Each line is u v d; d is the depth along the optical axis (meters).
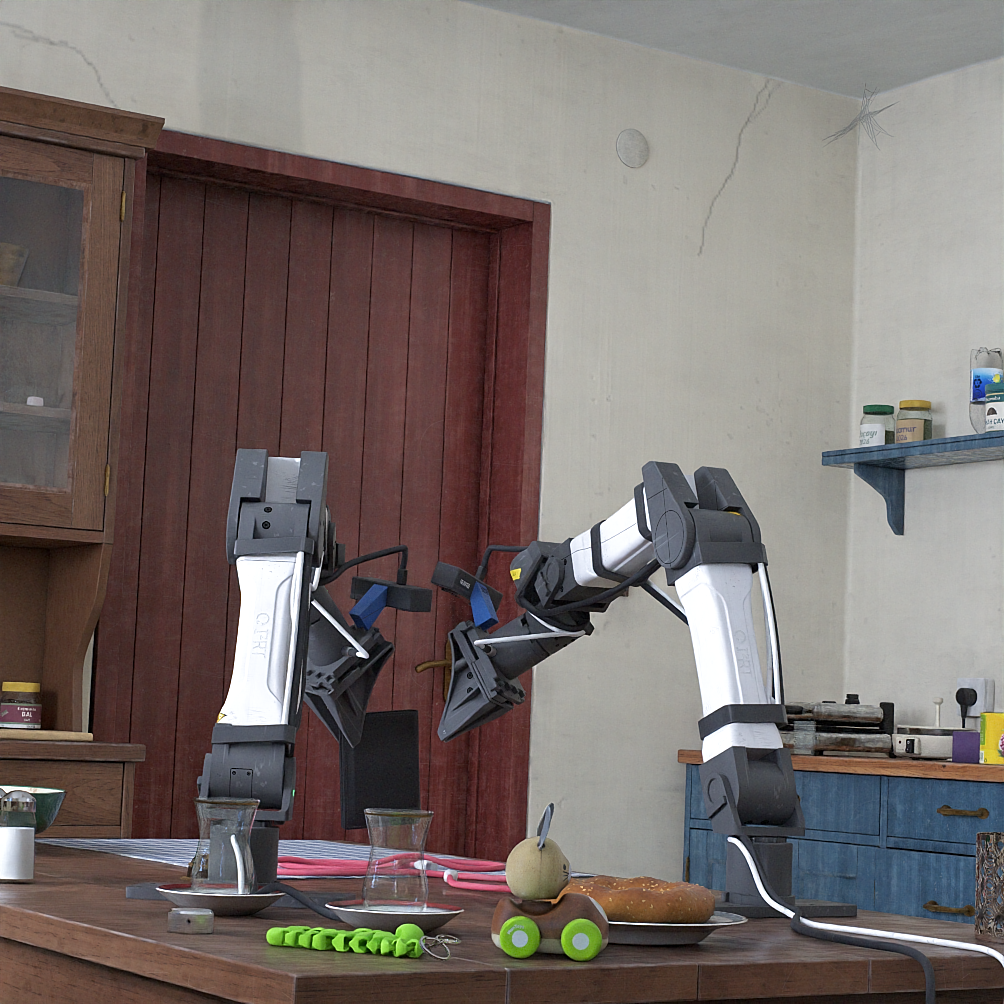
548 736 4.851
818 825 4.630
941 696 5.060
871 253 5.382
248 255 4.698
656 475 2.298
